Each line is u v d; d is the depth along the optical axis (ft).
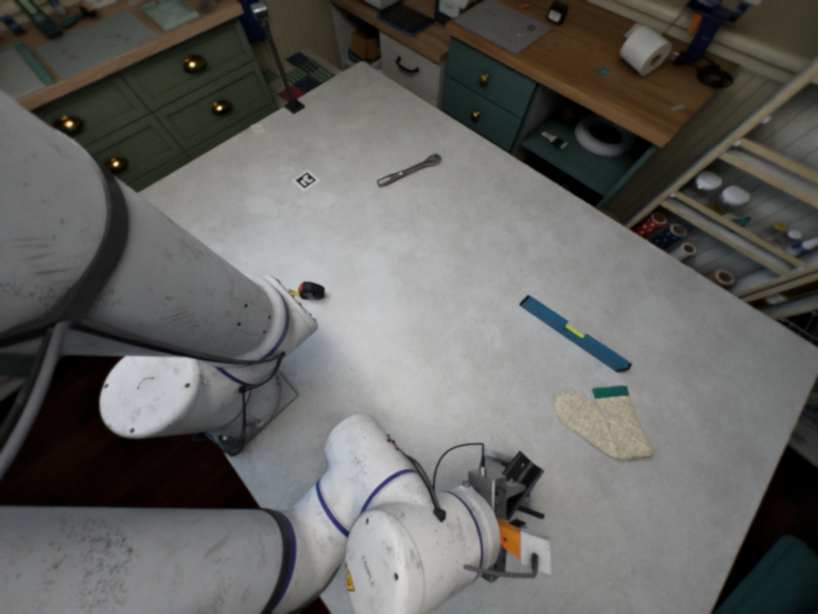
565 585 1.918
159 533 0.683
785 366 2.443
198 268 0.790
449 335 2.578
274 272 2.842
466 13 3.560
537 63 3.174
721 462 2.179
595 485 2.131
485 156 3.402
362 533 0.989
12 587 0.452
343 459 1.335
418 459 2.208
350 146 3.490
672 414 2.310
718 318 2.611
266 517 1.039
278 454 2.232
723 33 3.088
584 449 2.222
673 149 4.095
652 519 2.050
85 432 4.508
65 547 0.528
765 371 2.430
